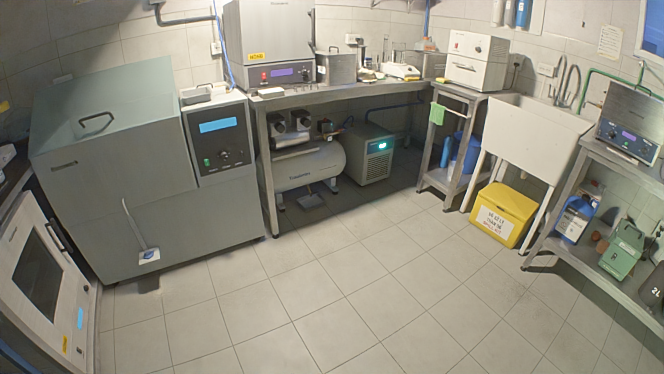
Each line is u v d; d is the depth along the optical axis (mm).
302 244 1637
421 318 1184
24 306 535
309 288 1360
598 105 990
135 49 1273
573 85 1287
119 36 1187
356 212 1901
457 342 1053
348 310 1245
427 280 1382
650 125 660
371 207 1949
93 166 936
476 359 965
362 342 1095
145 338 1029
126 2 1117
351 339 1110
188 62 1478
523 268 1369
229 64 1502
